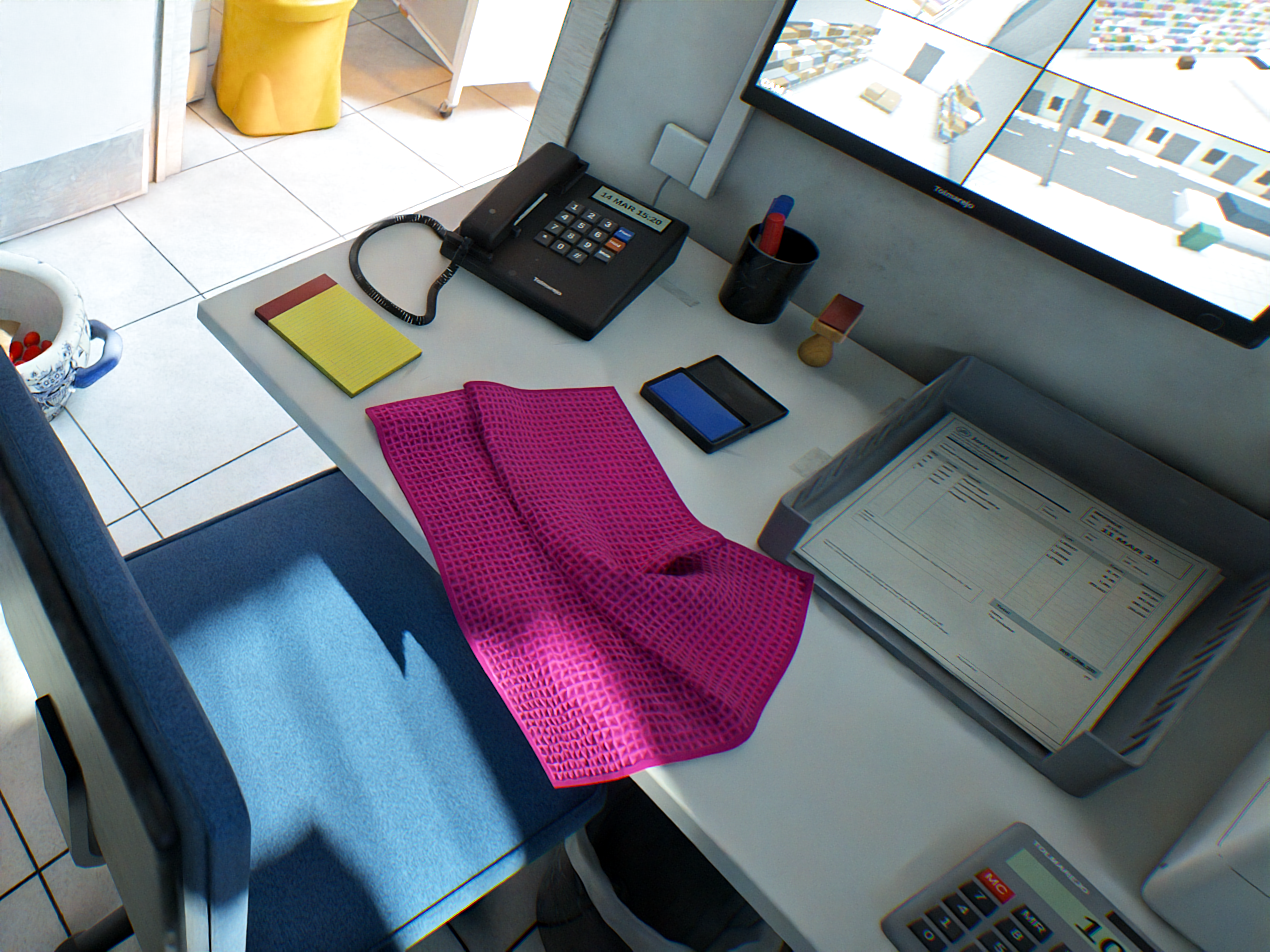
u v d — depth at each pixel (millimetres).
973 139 943
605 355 1105
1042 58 885
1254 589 911
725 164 1214
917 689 837
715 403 1043
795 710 812
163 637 664
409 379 1054
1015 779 790
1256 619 844
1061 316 1001
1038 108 898
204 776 583
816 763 782
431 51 3186
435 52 3183
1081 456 1008
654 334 1138
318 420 1001
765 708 811
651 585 851
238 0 2542
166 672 628
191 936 731
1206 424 945
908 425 1054
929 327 1099
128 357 2067
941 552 931
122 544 1730
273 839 960
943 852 744
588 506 943
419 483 948
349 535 1223
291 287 1150
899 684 838
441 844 977
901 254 1097
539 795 1023
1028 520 966
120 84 2241
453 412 998
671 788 757
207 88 2906
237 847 585
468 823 992
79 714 700
